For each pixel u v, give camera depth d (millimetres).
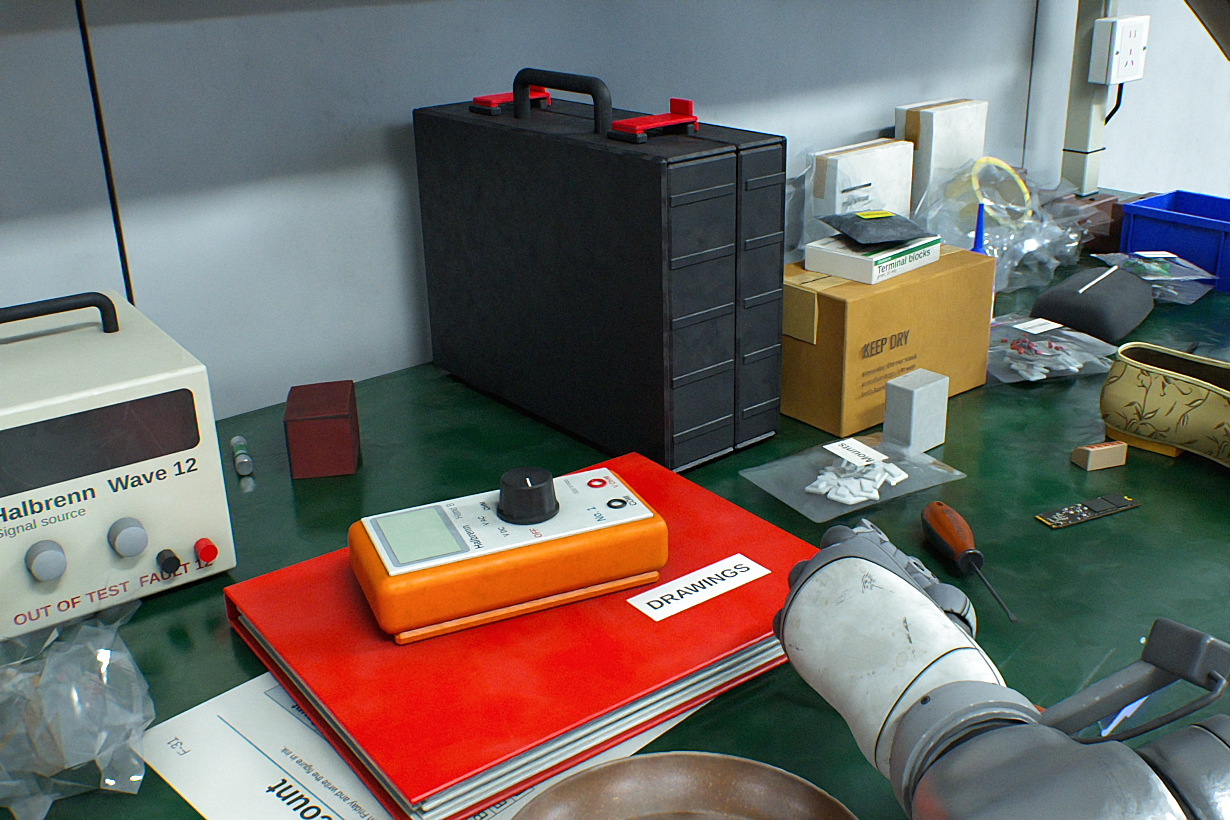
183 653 749
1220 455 936
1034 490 925
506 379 1090
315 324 1160
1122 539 852
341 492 950
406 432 1056
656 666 677
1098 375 1140
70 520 756
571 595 737
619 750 653
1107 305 1204
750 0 1403
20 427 723
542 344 1032
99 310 891
